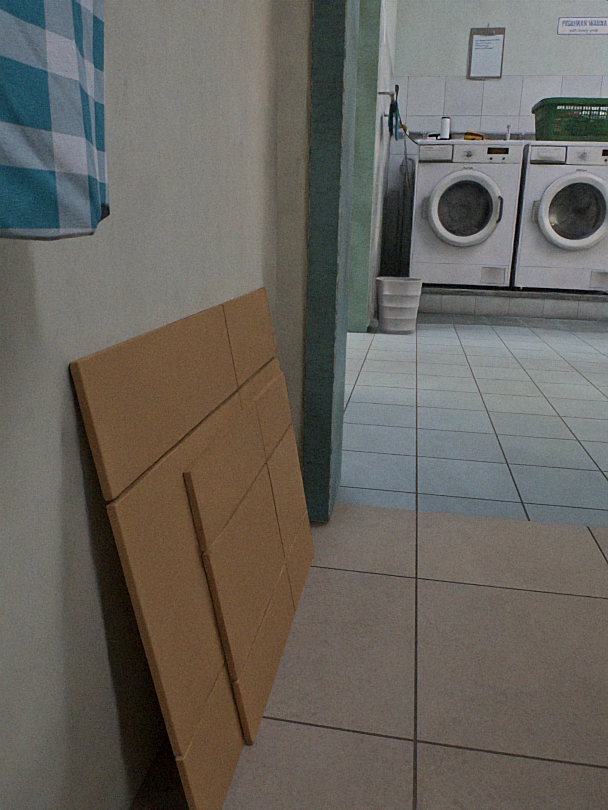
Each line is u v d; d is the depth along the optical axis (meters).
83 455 0.403
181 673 0.467
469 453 1.368
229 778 0.537
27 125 0.206
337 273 0.913
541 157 3.313
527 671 0.688
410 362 2.286
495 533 1.008
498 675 0.682
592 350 2.601
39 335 0.345
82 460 0.402
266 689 0.637
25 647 0.350
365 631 0.756
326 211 0.889
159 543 0.455
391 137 4.070
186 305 0.571
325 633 0.751
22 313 0.328
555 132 3.335
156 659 0.431
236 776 0.548
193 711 0.480
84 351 0.395
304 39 0.835
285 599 0.747
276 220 0.913
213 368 0.607
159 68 0.473
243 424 0.658
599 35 3.671
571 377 2.105
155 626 0.435
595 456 1.362
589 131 3.362
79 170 0.231
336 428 1.036
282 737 0.593
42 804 0.376
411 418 1.613
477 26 3.784
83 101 0.236
